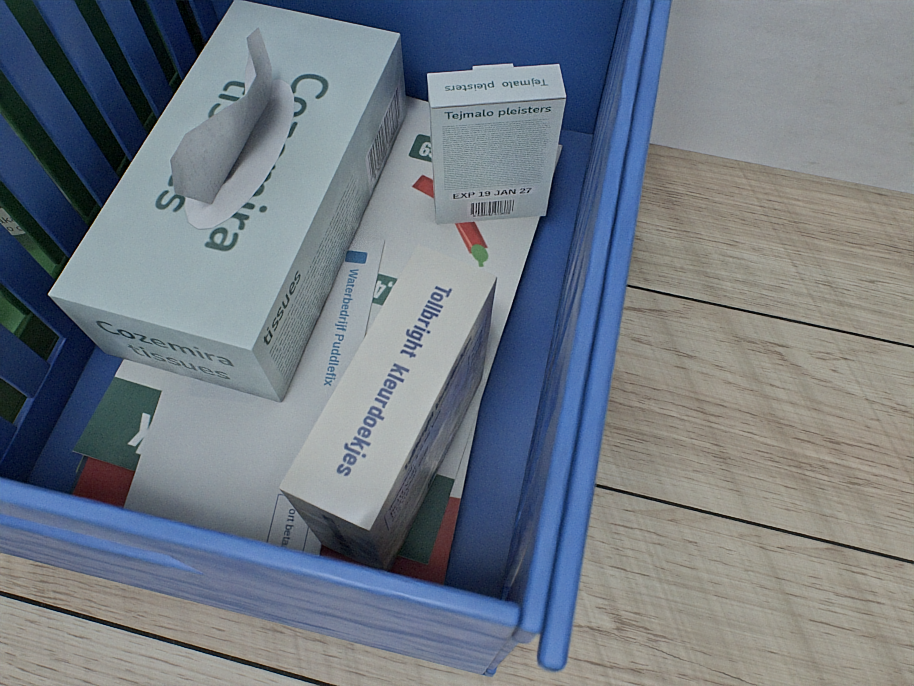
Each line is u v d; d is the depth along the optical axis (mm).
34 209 382
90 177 421
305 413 417
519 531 284
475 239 471
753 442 452
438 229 474
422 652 319
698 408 461
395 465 285
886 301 495
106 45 445
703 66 483
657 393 466
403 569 384
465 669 370
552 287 481
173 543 158
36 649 398
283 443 409
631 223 194
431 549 385
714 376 471
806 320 489
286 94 432
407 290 319
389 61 449
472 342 328
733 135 528
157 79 466
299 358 427
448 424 358
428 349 307
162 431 412
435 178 434
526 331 467
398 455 287
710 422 457
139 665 395
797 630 404
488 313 342
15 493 161
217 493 396
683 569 418
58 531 221
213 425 413
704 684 392
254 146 414
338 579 154
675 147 552
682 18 455
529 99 385
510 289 455
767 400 464
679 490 438
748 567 419
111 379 451
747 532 428
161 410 417
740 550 423
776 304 494
